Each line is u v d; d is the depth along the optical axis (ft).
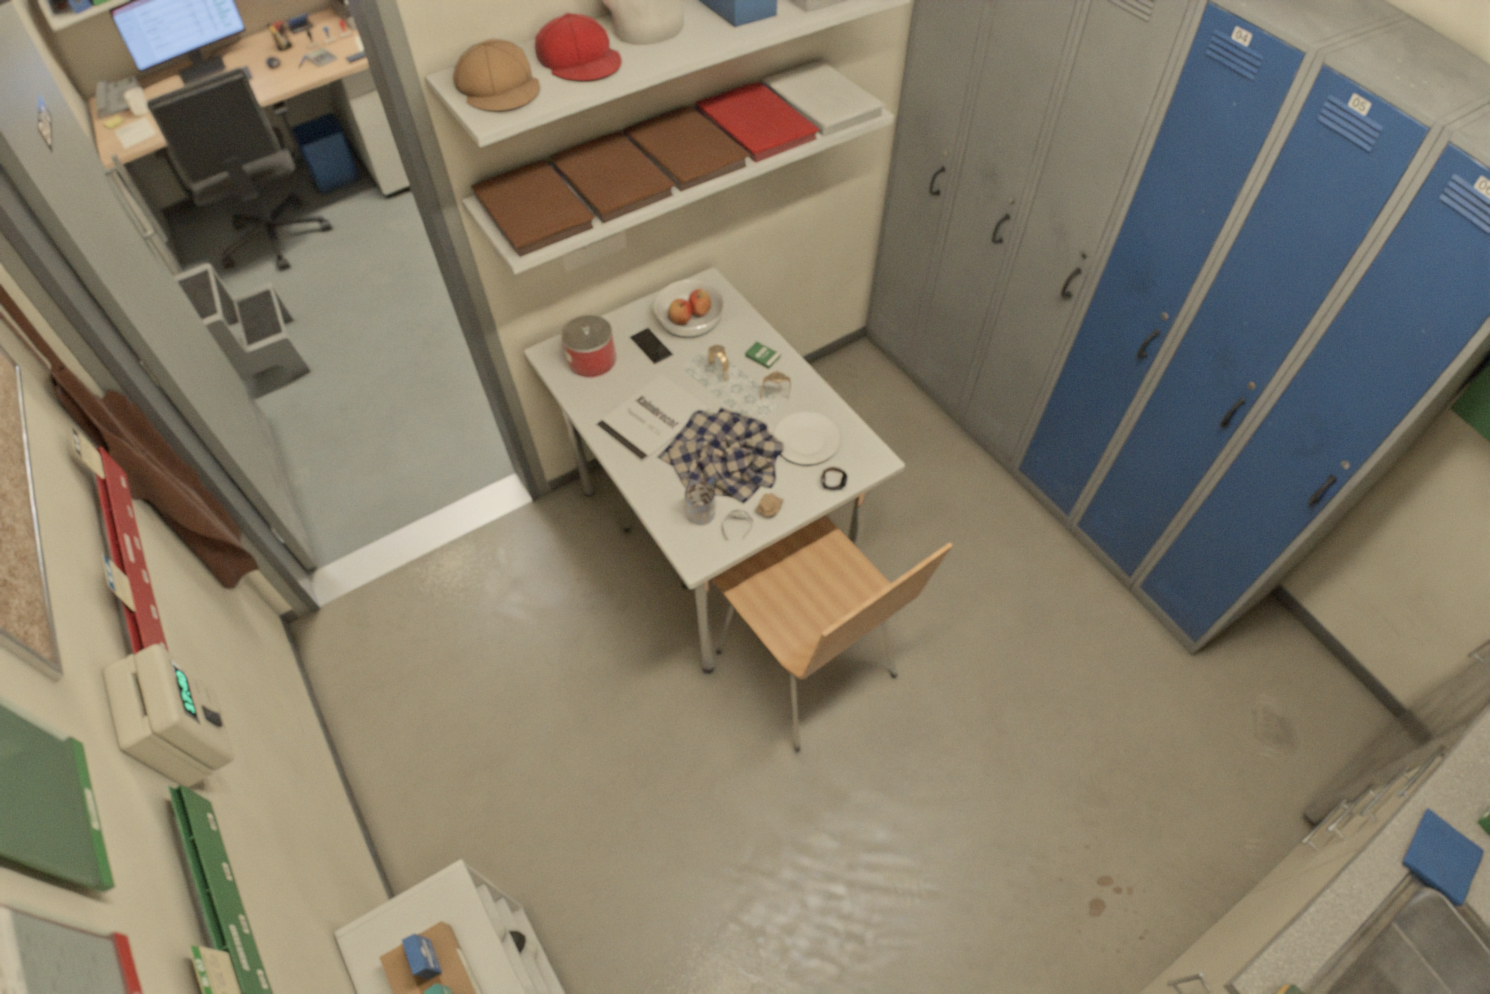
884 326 11.280
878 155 9.411
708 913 7.797
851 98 7.533
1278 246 6.044
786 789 8.418
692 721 8.837
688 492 7.217
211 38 11.996
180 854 4.334
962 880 7.884
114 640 4.896
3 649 3.617
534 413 9.397
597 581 9.804
